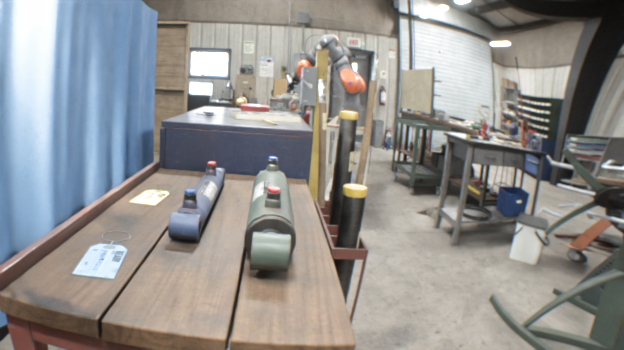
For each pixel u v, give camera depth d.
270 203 0.647
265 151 1.250
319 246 0.692
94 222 0.771
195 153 1.290
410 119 5.259
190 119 1.377
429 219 3.567
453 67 8.171
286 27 8.868
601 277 1.195
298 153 1.233
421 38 8.264
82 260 0.598
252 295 0.520
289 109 5.143
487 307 1.646
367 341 1.711
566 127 4.551
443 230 3.224
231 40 9.132
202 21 9.183
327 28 8.701
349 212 1.405
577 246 2.000
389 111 8.700
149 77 1.514
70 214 0.918
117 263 0.598
